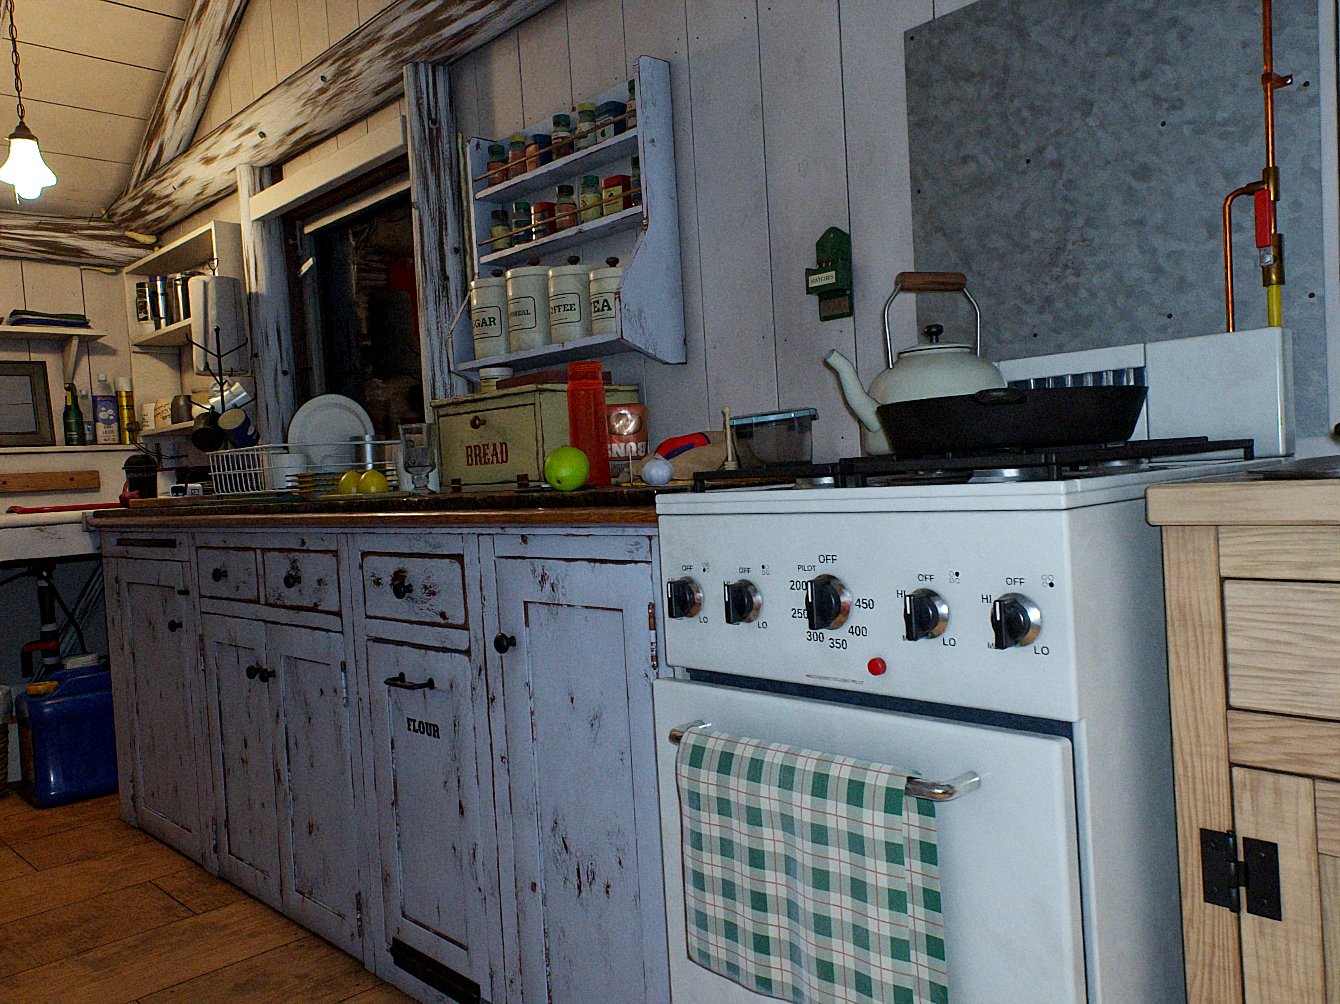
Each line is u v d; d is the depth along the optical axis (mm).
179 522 2620
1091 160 1499
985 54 1604
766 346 1955
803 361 1895
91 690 3477
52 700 3392
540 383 2031
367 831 2072
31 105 3620
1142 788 985
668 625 1265
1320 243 1306
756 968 1062
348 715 2101
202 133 3782
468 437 2219
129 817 3154
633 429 2029
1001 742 924
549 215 2317
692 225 2072
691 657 1240
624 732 1499
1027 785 909
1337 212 1294
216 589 2554
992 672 957
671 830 1243
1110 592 949
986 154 1613
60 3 3335
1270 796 895
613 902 1543
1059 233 1539
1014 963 931
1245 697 903
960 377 1345
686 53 2053
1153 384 1352
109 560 3136
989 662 959
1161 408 1347
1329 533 851
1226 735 918
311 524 2100
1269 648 887
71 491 4010
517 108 2453
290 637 2271
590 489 1661
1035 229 1564
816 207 1852
